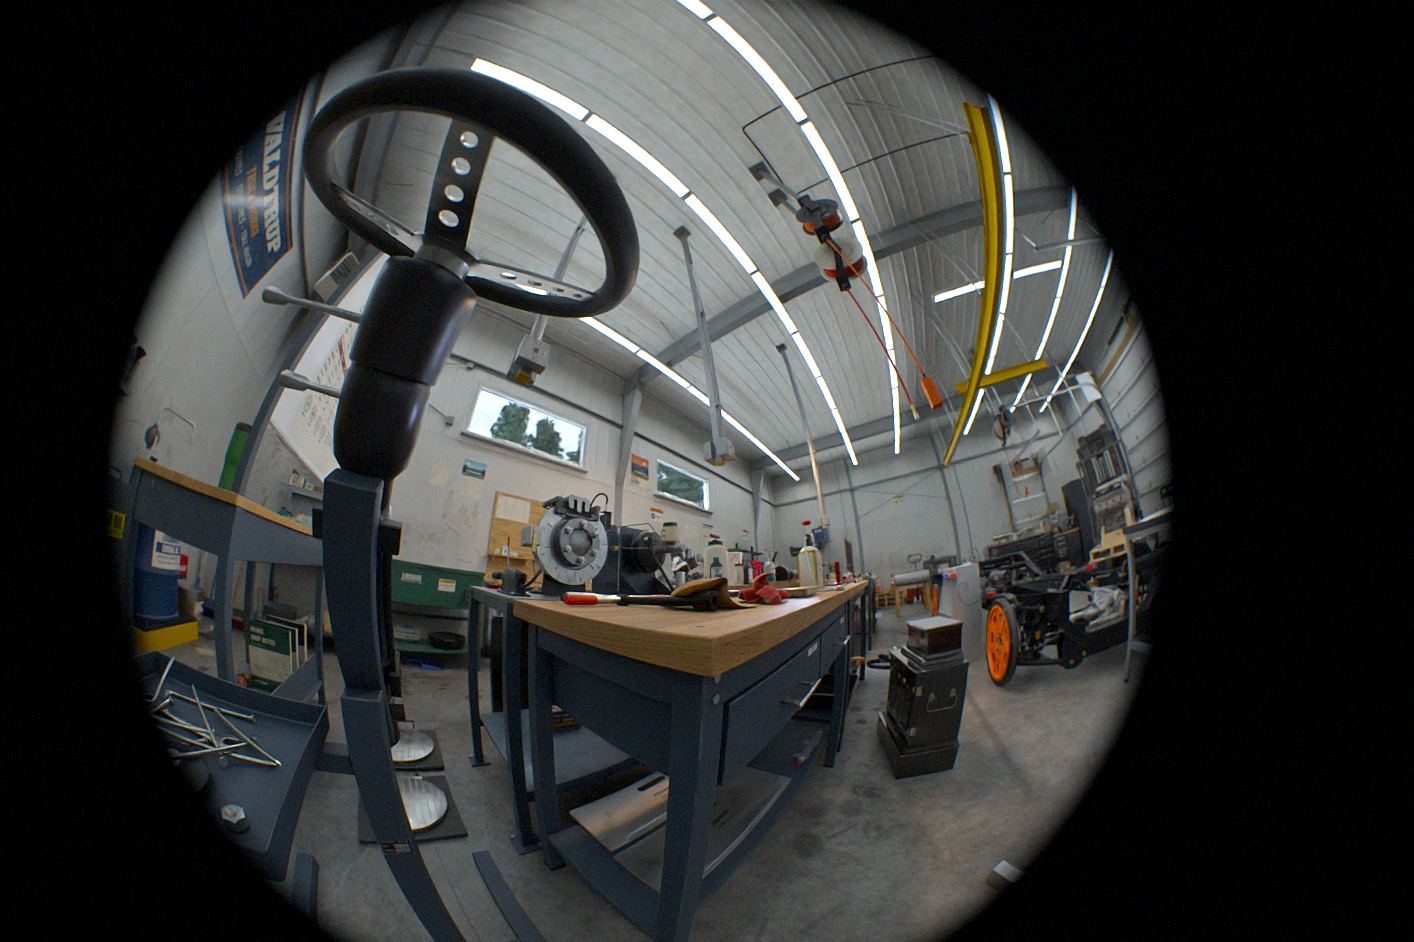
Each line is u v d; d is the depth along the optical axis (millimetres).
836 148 985
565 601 554
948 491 5021
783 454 7537
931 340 2908
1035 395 2482
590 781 646
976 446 4389
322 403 569
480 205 1824
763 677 372
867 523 6833
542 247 2539
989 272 647
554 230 2332
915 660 735
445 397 2876
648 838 413
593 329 3951
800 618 412
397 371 158
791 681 434
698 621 356
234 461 221
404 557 2299
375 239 150
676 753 254
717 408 1603
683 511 5583
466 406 3052
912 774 458
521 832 438
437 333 170
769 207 1914
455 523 2766
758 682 352
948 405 4071
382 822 110
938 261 1626
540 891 260
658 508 5096
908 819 275
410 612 2126
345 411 146
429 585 1962
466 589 2155
